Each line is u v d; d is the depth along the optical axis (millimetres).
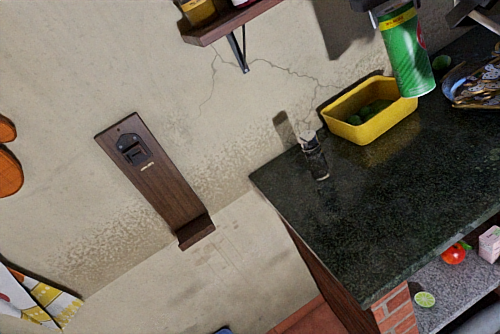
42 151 759
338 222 711
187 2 655
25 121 719
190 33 702
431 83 593
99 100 759
